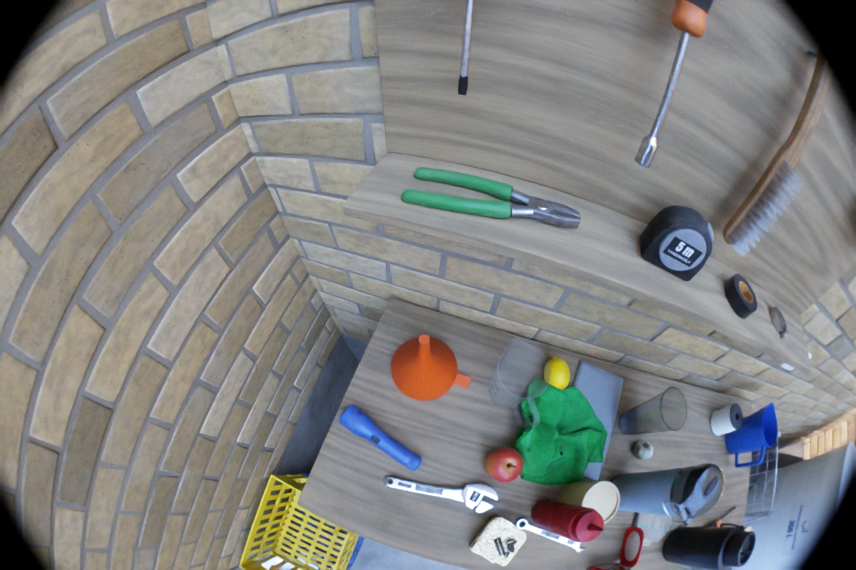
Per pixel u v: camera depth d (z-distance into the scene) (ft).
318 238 1.896
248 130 1.232
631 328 1.483
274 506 2.385
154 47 0.500
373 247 1.766
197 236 1.212
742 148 0.421
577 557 1.096
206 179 1.145
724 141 0.454
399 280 1.973
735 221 0.543
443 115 0.856
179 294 1.182
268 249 1.838
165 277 1.072
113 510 0.602
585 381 1.747
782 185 0.300
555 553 1.140
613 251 0.779
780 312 0.591
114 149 0.582
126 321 0.862
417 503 1.393
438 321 2.052
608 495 1.084
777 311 0.608
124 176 0.684
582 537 0.804
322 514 1.329
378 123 1.042
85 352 0.626
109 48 0.304
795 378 0.905
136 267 0.880
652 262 0.745
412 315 2.080
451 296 1.910
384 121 0.945
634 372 1.769
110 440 0.721
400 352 1.822
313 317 2.716
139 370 0.956
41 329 0.385
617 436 1.527
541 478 1.432
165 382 1.146
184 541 1.118
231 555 1.697
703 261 0.616
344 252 1.943
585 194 0.894
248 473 2.028
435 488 1.418
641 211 0.831
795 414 1.179
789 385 0.994
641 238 0.779
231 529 1.740
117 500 0.659
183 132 0.895
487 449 1.566
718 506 0.989
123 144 0.616
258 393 2.088
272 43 0.778
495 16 0.519
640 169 0.713
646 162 0.552
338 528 2.651
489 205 0.808
